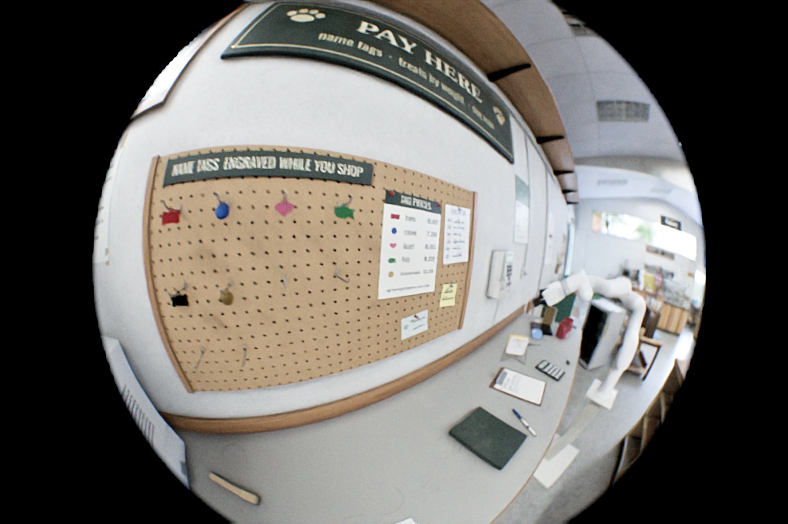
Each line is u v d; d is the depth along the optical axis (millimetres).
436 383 641
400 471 280
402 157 444
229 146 199
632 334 346
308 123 293
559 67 642
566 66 559
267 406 329
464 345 797
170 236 158
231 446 194
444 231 550
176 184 144
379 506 168
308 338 366
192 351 198
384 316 477
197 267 207
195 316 208
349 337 426
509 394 532
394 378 579
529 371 644
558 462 454
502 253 805
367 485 229
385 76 336
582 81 612
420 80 392
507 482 189
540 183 1242
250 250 272
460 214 581
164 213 122
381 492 211
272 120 246
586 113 1110
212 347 232
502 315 1044
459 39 395
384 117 388
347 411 468
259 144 235
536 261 1371
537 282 1535
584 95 814
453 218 564
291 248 319
